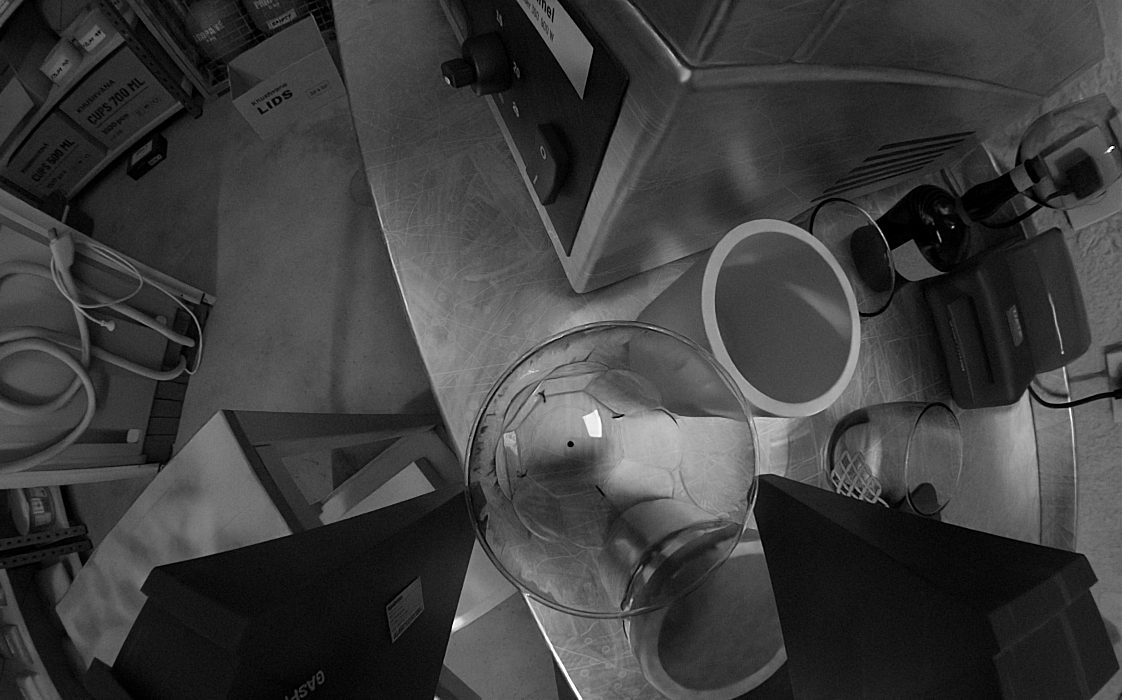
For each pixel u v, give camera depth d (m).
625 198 0.114
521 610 0.964
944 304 0.233
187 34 0.865
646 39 0.068
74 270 0.466
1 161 0.456
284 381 1.010
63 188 0.850
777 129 0.096
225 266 1.045
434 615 0.080
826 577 0.060
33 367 0.379
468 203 0.235
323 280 1.071
